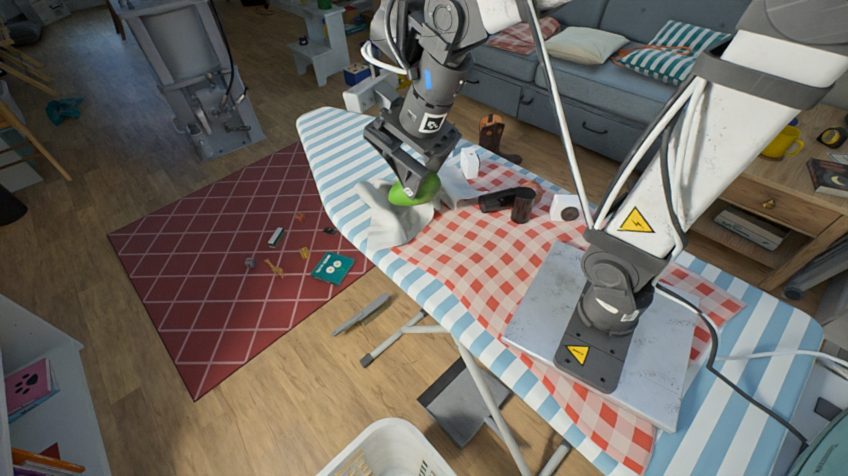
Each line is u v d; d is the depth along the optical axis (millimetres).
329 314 1511
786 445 395
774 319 466
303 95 2878
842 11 174
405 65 395
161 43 1897
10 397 1214
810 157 1352
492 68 2325
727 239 1531
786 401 400
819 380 439
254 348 1417
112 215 2005
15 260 1809
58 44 4003
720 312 475
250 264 1673
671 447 376
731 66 220
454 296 513
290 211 1947
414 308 1510
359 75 2855
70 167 2347
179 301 1585
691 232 1718
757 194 1334
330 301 1554
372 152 765
